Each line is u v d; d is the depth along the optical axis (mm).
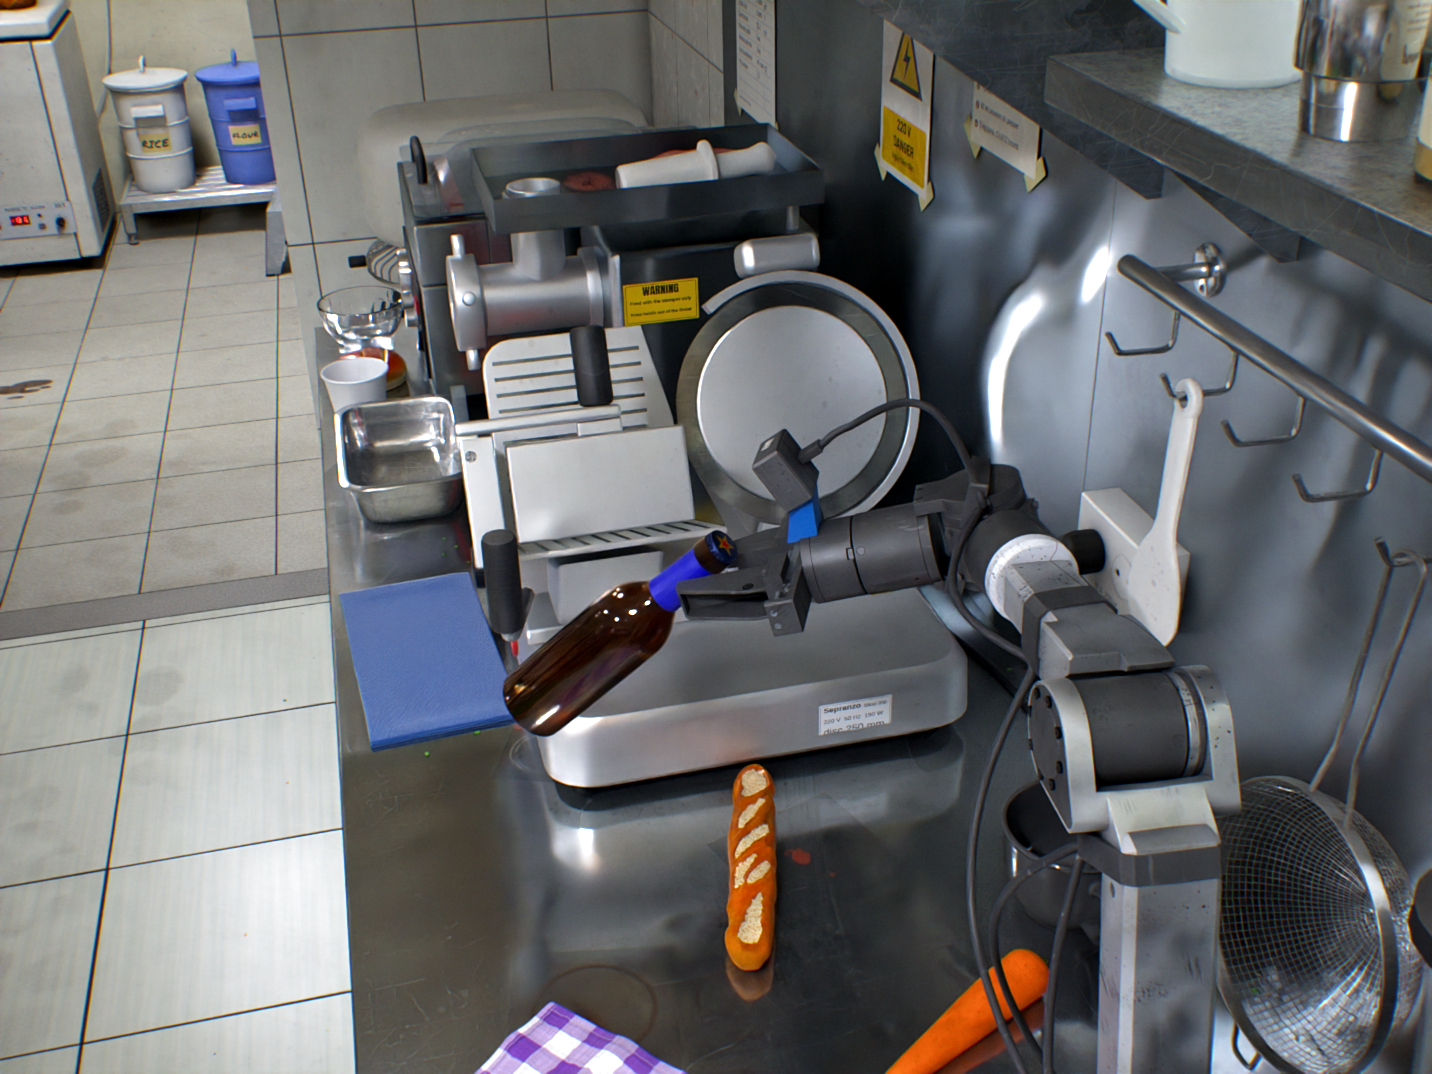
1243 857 1180
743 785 1360
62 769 2855
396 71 2906
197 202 5614
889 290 1794
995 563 944
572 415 1320
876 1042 1127
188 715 2998
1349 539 992
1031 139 1364
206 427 4195
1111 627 844
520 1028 1142
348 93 2904
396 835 1346
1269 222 988
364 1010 1167
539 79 2978
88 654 3200
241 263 5423
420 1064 1119
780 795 1382
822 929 1231
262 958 2411
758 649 1434
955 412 1642
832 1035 1134
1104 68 935
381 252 2730
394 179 2586
